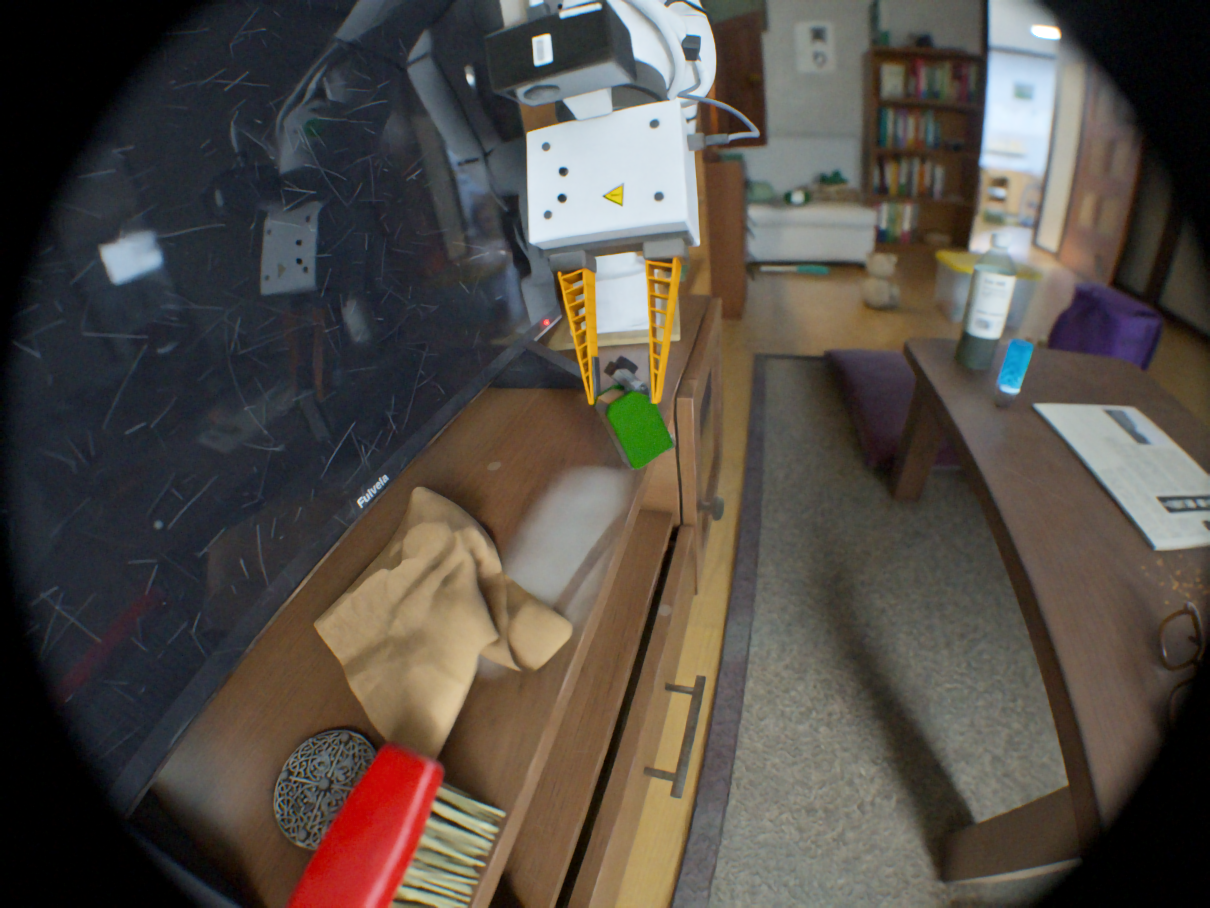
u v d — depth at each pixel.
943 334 1.427
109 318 0.124
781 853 0.391
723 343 1.547
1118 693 0.195
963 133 2.021
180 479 0.163
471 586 0.220
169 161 0.132
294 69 0.177
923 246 2.368
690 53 0.229
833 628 0.625
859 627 0.617
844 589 0.678
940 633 0.574
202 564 0.174
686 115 0.453
